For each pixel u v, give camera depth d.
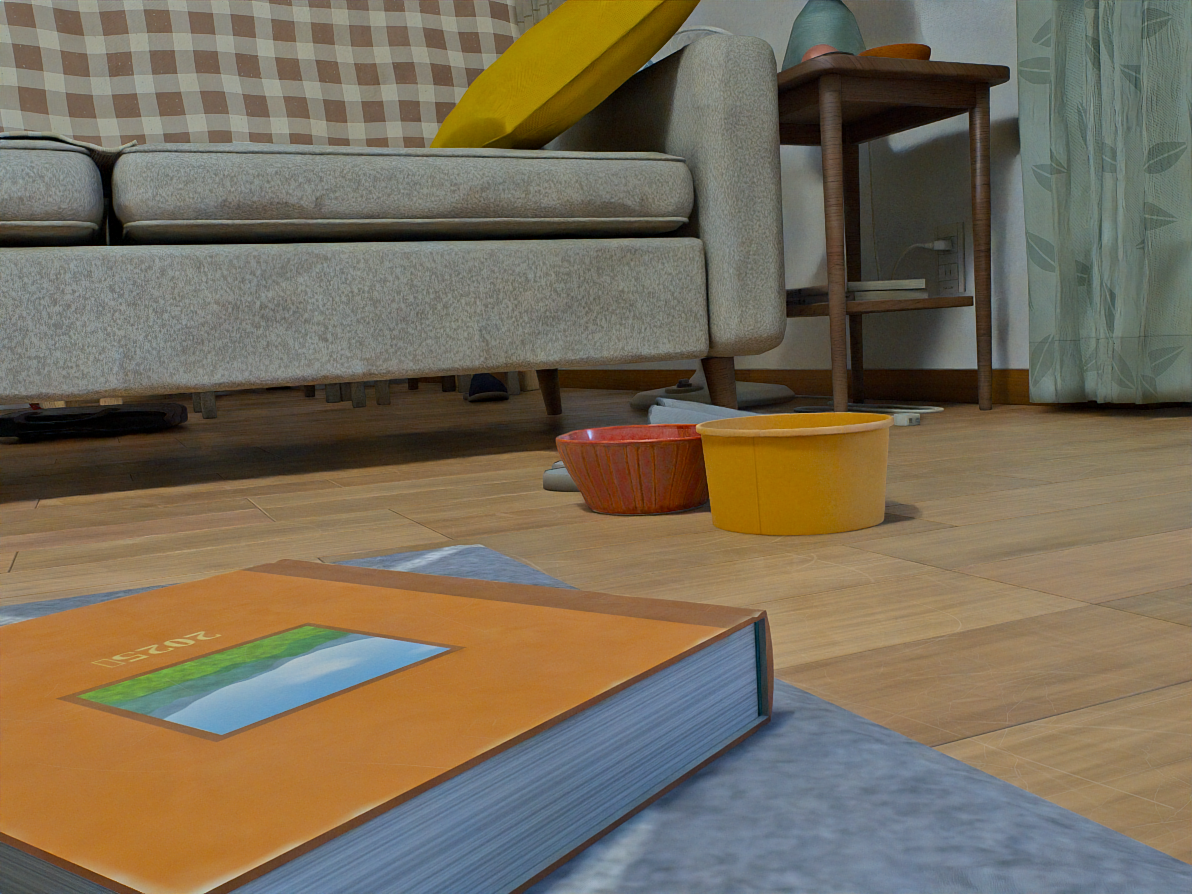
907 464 1.158
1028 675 0.453
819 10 1.875
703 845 0.307
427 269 1.381
